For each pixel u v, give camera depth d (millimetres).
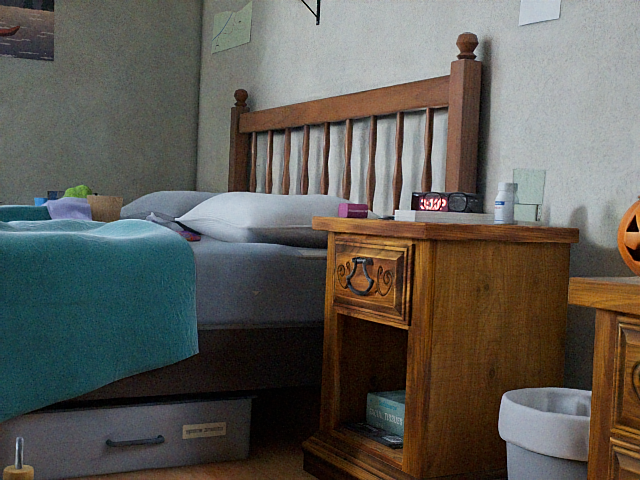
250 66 3622
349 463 1898
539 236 1798
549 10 2096
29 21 3750
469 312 1753
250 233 2147
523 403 1690
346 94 2803
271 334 2095
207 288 2031
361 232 1861
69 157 3859
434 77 2394
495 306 1784
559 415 1500
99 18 3891
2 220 2399
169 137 4071
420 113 2557
